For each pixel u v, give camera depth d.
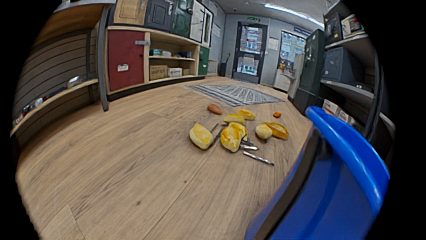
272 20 2.058
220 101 0.984
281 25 2.013
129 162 0.341
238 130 0.472
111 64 0.680
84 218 0.140
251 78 3.419
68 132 0.409
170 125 0.570
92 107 0.747
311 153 0.059
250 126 0.642
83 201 0.177
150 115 0.651
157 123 0.576
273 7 1.376
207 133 0.449
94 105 0.790
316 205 0.054
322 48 0.576
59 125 0.451
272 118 0.805
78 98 0.705
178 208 0.243
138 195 0.253
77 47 0.442
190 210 0.243
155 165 0.349
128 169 0.317
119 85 0.843
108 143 0.401
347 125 0.110
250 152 0.446
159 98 0.947
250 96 1.358
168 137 0.484
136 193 0.256
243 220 0.223
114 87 0.804
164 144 0.443
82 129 0.456
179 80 1.674
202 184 0.311
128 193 0.250
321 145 0.055
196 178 0.327
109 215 0.182
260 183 0.320
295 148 0.492
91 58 0.660
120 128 0.506
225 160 0.400
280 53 2.611
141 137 0.464
